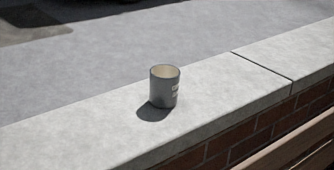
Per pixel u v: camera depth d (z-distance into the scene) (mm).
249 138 1183
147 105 990
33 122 896
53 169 760
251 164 1017
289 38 1473
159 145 853
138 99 1014
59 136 855
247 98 1050
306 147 1209
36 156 792
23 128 874
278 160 1110
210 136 980
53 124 894
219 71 1187
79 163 780
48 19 4112
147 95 1034
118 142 848
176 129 904
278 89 1118
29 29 3829
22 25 3915
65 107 960
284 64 1260
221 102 1024
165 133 887
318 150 1307
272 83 1137
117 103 990
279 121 1275
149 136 874
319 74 1266
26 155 793
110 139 856
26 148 812
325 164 1348
